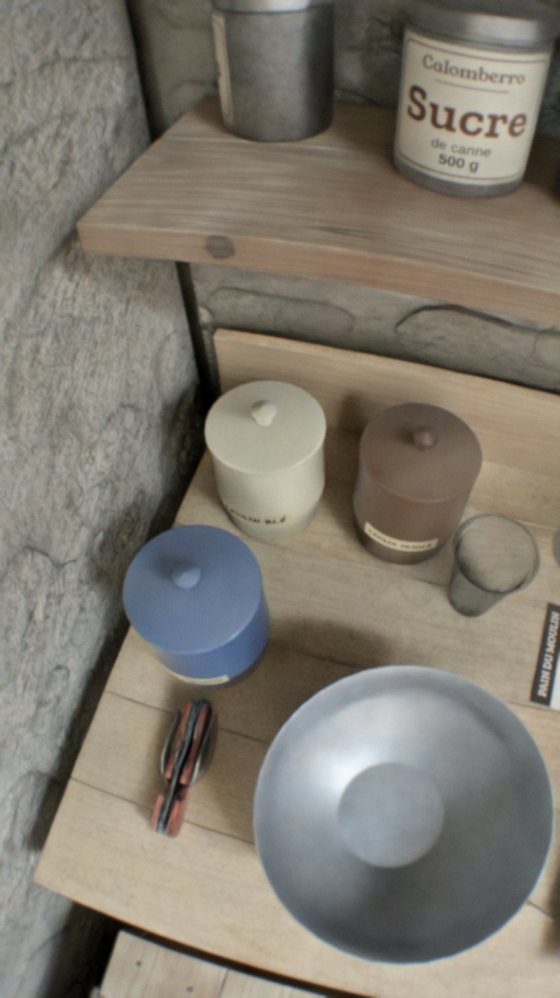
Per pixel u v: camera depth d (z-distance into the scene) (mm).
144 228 344
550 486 760
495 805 515
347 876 506
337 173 372
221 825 559
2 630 485
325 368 722
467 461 592
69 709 659
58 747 647
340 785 570
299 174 372
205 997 564
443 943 419
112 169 485
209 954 651
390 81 436
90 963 885
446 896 475
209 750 567
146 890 524
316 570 709
